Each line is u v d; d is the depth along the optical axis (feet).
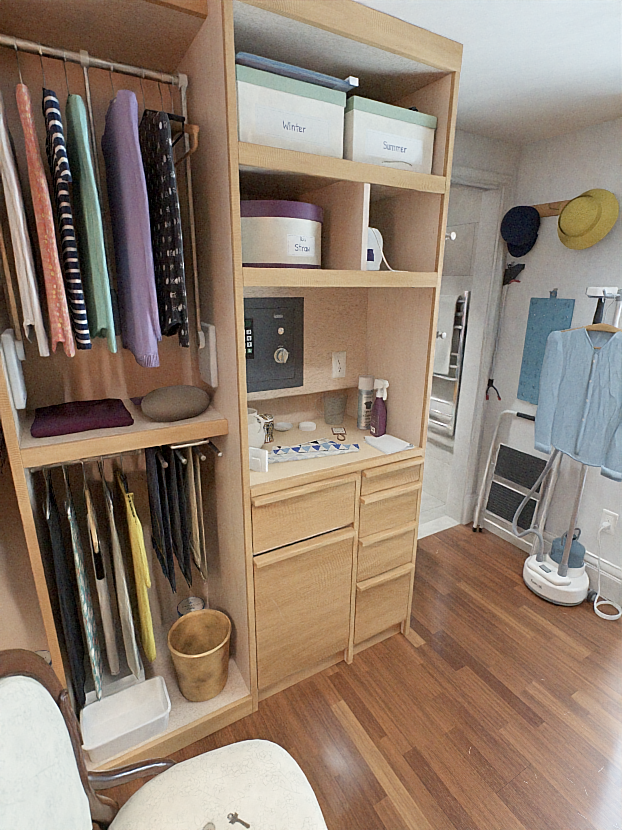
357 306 6.092
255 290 5.287
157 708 5.086
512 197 7.784
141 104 4.589
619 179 6.373
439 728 5.151
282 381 5.785
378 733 5.086
